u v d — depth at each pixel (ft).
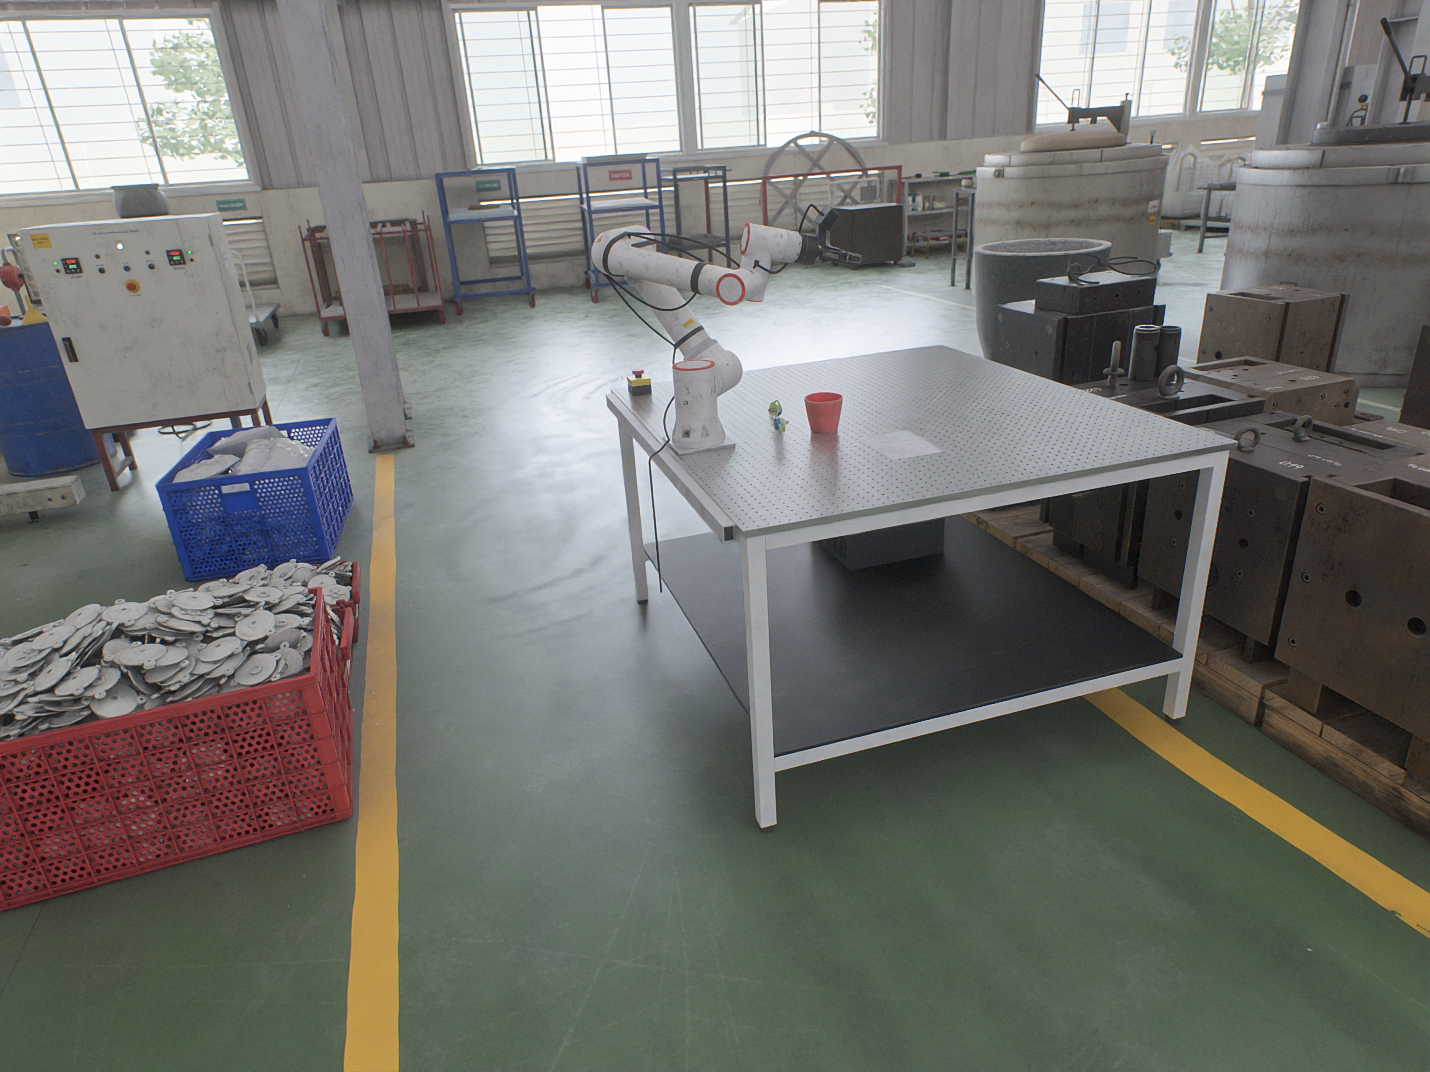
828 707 7.804
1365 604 7.119
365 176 35.402
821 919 6.673
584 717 9.246
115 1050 6.072
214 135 33.648
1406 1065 5.431
